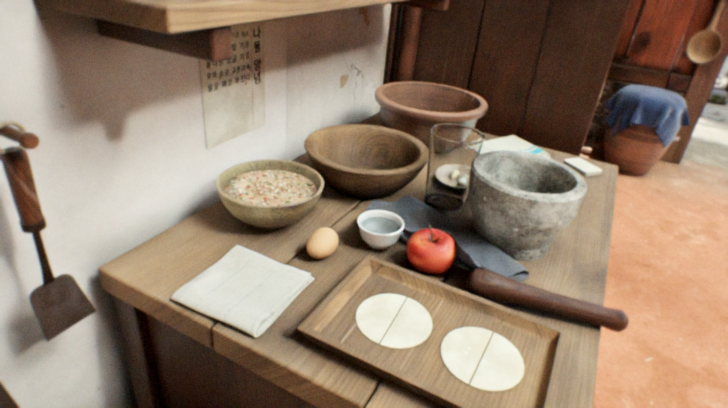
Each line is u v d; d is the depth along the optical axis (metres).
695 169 2.802
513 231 0.671
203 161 0.764
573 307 0.585
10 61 0.472
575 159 1.061
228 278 0.607
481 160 0.727
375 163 0.929
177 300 0.563
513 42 1.170
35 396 0.613
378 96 1.020
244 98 0.805
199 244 0.676
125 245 0.672
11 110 0.487
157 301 0.572
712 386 1.330
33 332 0.584
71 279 0.541
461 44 1.229
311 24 0.943
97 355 0.686
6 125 0.430
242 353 0.528
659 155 2.538
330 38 1.021
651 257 1.902
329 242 0.652
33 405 0.614
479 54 1.218
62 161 0.552
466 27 1.206
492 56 1.206
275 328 0.545
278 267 0.632
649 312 1.596
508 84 1.216
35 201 0.466
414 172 0.799
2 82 0.472
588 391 0.503
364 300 0.588
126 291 0.599
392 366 0.500
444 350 0.524
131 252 0.646
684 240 2.046
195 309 0.554
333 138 0.918
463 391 0.479
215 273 0.607
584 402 0.490
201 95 0.717
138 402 0.753
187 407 0.710
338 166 0.770
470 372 0.499
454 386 0.483
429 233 0.653
